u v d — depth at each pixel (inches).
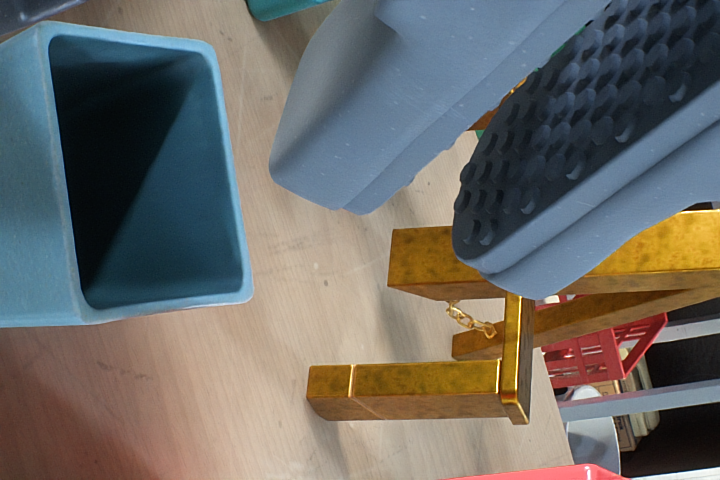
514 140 5.86
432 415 23.52
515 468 30.83
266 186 24.09
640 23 5.16
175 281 17.48
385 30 4.85
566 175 5.22
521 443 31.34
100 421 19.21
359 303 26.14
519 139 5.81
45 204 14.36
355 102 5.05
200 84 17.25
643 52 5.08
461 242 6.00
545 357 96.26
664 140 4.78
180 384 20.98
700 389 84.68
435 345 28.51
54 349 18.67
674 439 111.99
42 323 14.61
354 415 23.88
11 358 17.90
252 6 24.44
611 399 88.00
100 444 19.11
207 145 17.21
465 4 4.37
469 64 4.60
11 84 14.58
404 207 28.43
